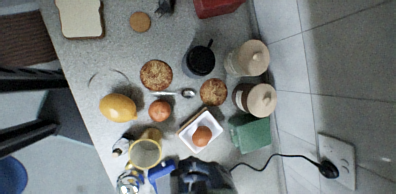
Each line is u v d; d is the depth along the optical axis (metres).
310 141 0.372
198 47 0.307
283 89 0.419
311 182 0.408
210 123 0.445
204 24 0.432
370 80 0.218
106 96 0.342
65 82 0.792
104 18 0.367
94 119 0.387
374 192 0.253
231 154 0.503
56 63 1.067
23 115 1.048
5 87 0.496
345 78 0.252
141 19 0.381
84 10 0.343
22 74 0.558
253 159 0.528
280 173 0.550
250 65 0.358
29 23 0.993
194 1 0.397
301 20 0.301
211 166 0.206
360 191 0.278
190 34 0.425
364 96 0.231
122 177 0.407
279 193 0.581
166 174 0.417
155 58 0.409
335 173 0.302
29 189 1.107
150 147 0.425
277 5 0.349
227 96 0.475
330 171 0.305
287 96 0.411
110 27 0.372
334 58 0.260
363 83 0.228
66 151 1.147
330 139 0.305
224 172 0.461
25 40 0.998
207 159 0.482
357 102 0.244
